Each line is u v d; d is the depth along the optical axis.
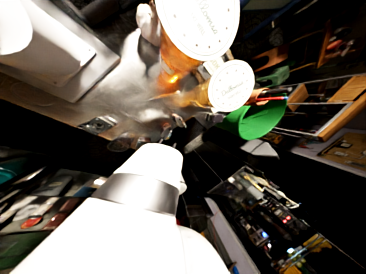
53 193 0.842
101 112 0.209
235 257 1.523
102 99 0.199
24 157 0.738
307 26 1.148
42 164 0.720
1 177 0.667
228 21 0.087
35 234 0.534
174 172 0.090
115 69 0.183
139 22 0.144
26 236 0.513
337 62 1.348
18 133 0.778
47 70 0.132
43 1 0.121
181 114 0.285
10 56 0.096
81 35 0.144
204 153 1.337
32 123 0.774
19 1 0.082
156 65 0.204
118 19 0.155
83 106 0.193
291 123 2.707
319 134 0.910
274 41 1.218
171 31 0.076
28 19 0.088
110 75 0.185
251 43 1.120
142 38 0.176
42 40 0.101
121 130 0.244
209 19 0.081
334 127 0.879
